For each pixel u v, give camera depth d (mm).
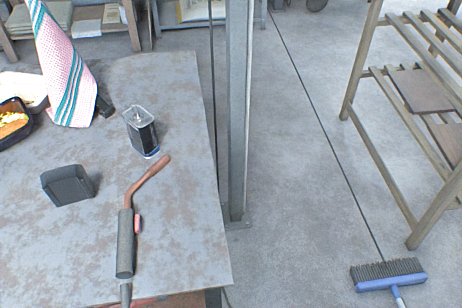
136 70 1165
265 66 2629
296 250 1690
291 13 3127
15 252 756
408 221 1658
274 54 2727
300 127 2219
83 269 731
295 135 2175
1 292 702
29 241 772
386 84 1921
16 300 692
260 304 1531
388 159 2049
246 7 1011
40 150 942
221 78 2539
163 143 956
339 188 1920
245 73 1169
